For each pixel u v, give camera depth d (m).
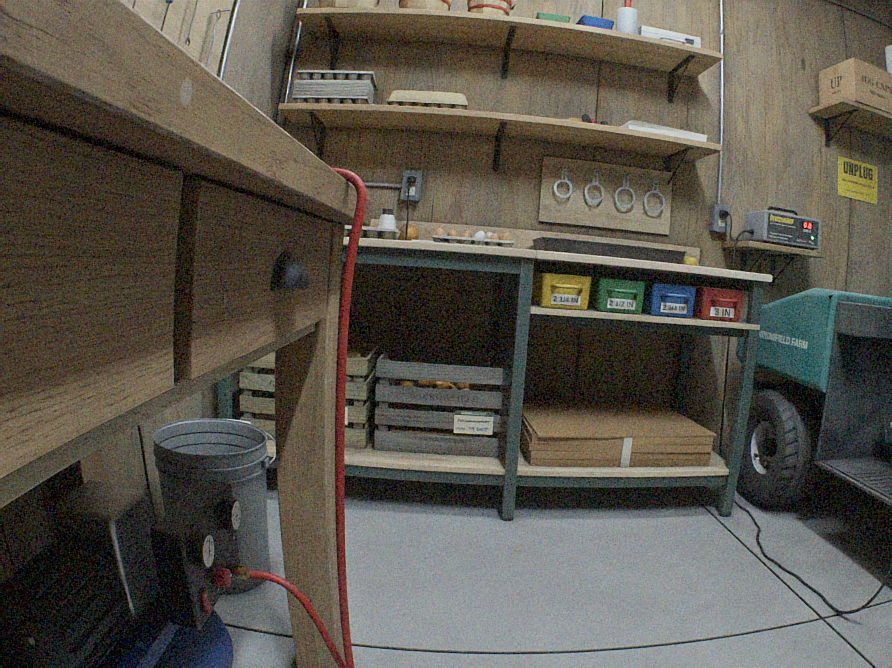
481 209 2.376
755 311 1.898
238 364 0.523
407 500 1.940
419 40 2.251
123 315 0.265
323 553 0.906
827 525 1.857
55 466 0.214
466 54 2.298
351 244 0.712
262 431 1.343
